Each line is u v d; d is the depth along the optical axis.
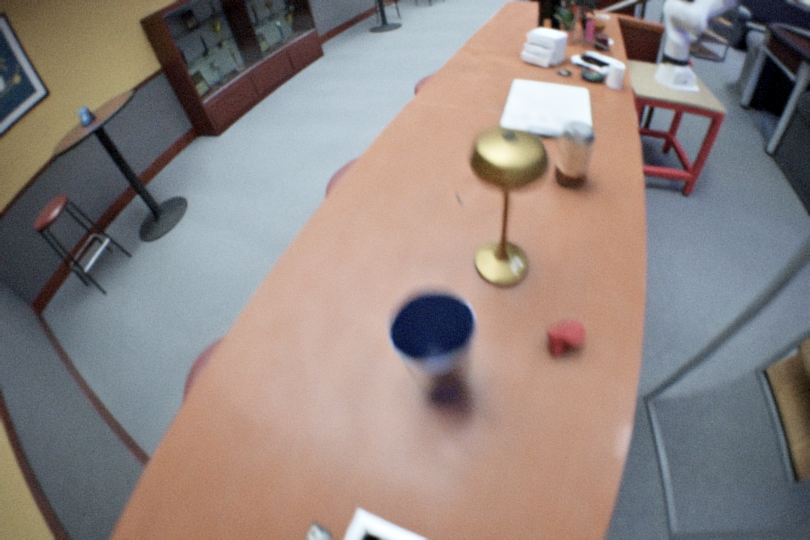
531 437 0.396
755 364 0.972
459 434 0.413
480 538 0.331
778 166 1.598
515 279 0.529
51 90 1.809
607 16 1.386
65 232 2.315
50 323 2.080
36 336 1.583
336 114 3.131
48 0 1.421
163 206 2.662
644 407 0.999
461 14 4.970
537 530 0.326
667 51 1.157
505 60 1.060
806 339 0.715
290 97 3.608
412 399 0.449
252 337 0.538
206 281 2.070
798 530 0.294
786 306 1.067
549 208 0.620
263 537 0.350
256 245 2.195
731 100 2.139
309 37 4.000
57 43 1.683
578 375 0.433
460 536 0.336
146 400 1.595
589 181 0.651
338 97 3.373
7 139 1.577
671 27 1.081
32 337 1.494
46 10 1.450
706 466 0.823
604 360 0.438
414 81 3.361
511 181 0.369
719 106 1.129
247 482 0.397
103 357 1.806
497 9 5.048
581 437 0.384
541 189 0.652
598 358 0.442
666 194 1.560
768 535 0.363
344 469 0.401
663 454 0.870
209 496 0.385
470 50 1.149
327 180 2.496
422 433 0.420
